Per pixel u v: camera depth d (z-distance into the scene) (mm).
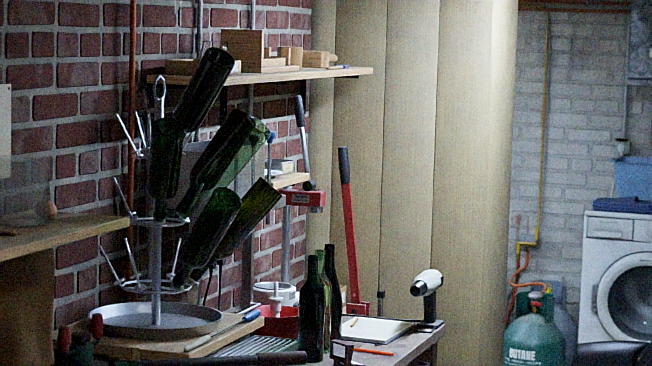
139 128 3562
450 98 5059
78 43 3549
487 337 5228
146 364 3134
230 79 3824
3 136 3207
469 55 5023
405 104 5113
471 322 5109
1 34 3209
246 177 4084
